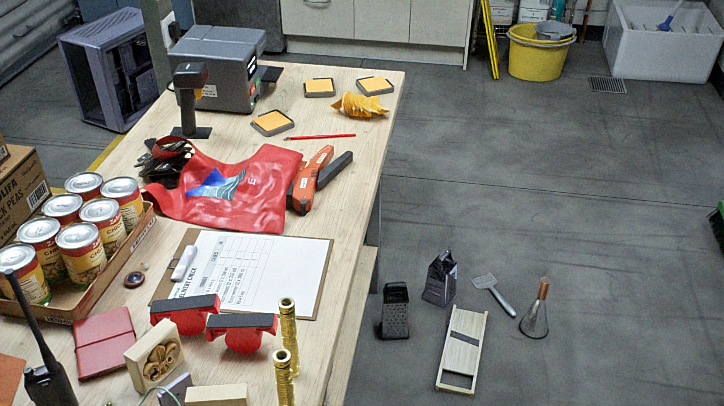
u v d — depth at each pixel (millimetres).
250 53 1718
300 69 2010
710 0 4086
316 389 1073
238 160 1609
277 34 4037
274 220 1385
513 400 2113
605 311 2423
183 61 1709
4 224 2457
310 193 1443
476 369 2175
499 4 4079
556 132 3431
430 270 2370
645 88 3820
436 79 3913
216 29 1827
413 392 2135
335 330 1173
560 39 3745
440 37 3912
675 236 2764
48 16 4188
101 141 3349
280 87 1915
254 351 1128
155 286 1261
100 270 1240
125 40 3235
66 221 1267
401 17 3877
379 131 1720
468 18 3813
